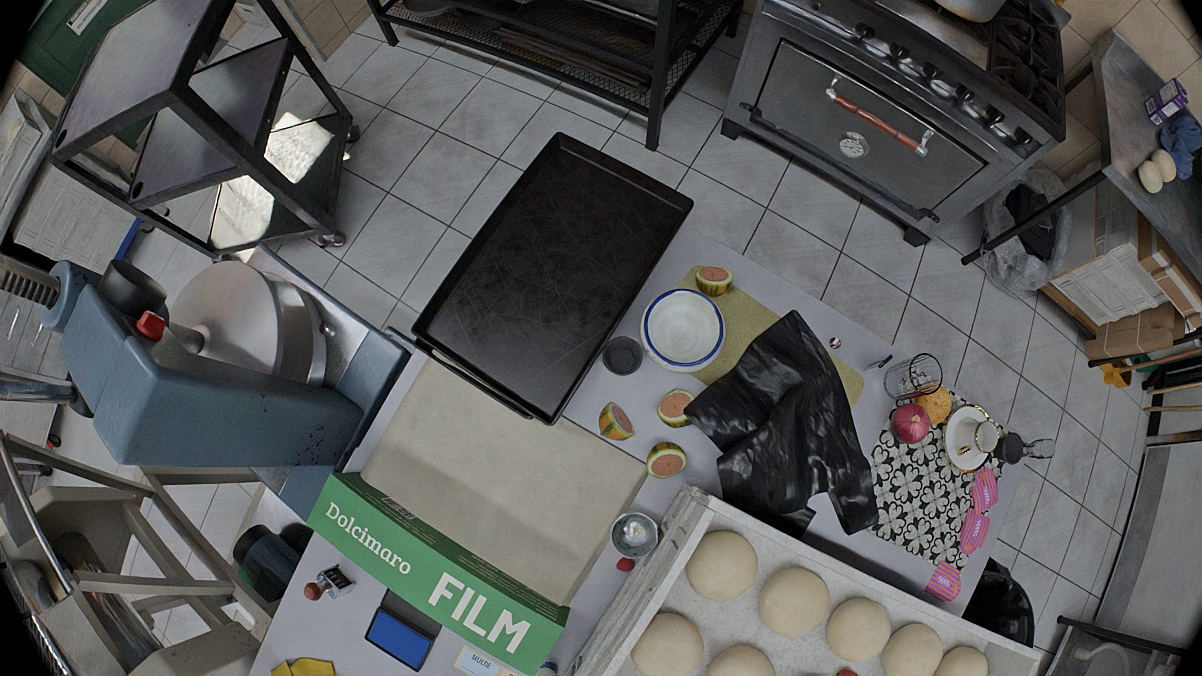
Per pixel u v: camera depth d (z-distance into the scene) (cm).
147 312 42.8
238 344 72.1
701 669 55.0
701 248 81.8
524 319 75.9
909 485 72.2
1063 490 154.3
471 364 74.2
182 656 54.6
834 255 178.0
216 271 76.1
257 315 73.8
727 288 75.8
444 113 193.8
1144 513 138.5
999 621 81.6
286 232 160.8
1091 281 139.7
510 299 76.6
